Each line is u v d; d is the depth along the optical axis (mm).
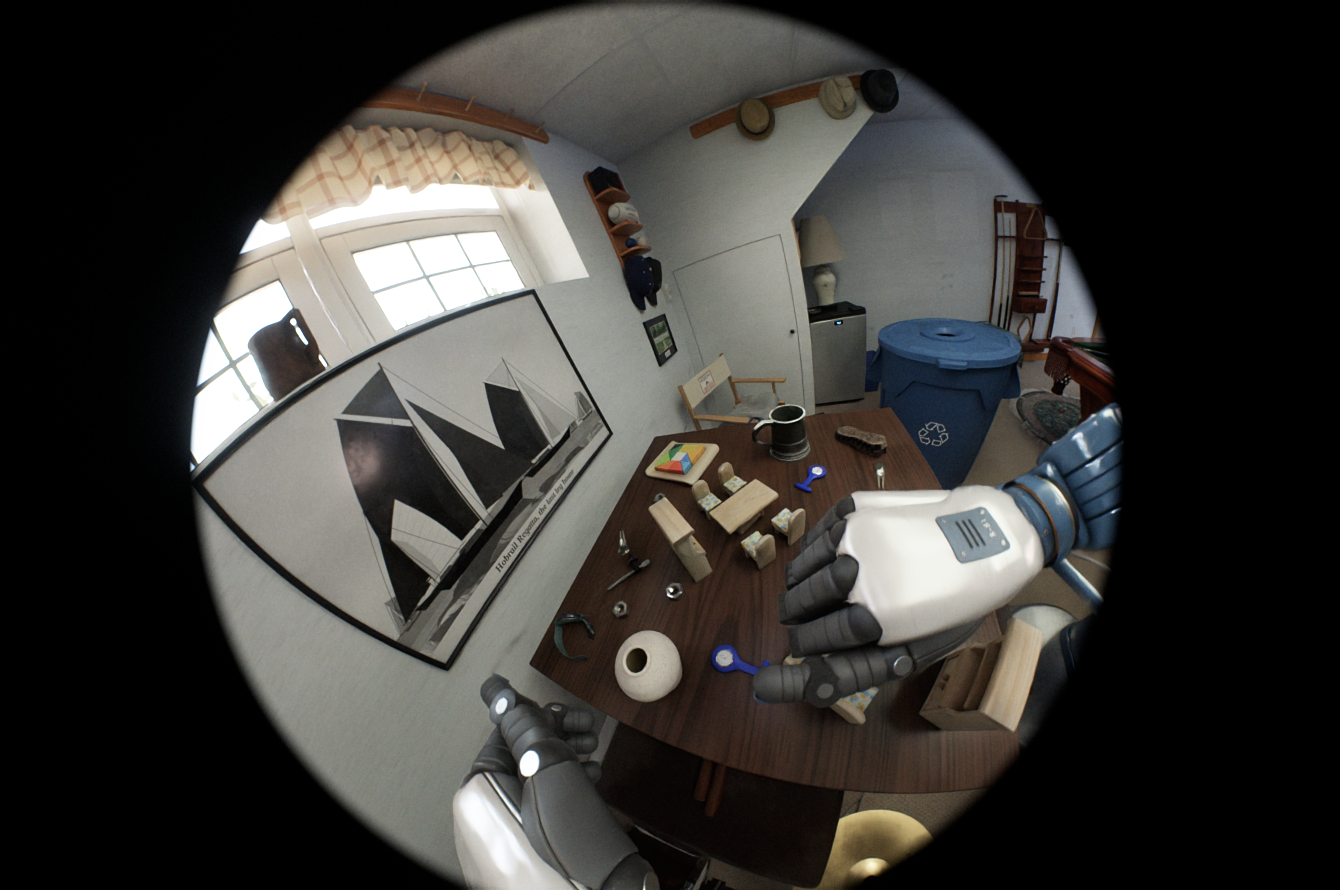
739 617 368
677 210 1230
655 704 304
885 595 98
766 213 1095
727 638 349
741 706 265
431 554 406
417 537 387
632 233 1146
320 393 241
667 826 228
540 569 654
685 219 1258
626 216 968
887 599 96
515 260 829
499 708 105
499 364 570
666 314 1580
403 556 357
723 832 199
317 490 238
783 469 579
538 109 475
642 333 1269
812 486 505
